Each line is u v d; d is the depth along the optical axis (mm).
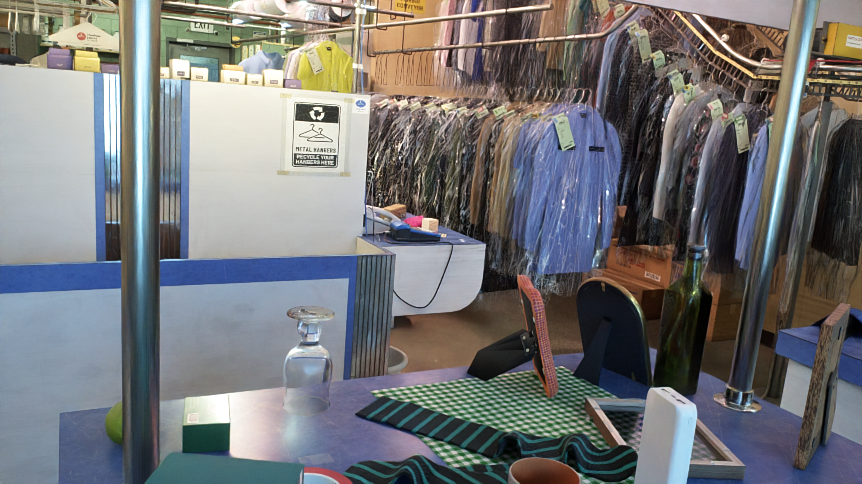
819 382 980
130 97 682
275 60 5423
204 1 10573
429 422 1054
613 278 5258
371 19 10523
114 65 2176
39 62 6756
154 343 742
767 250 1161
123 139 692
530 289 1148
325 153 2462
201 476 682
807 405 993
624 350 1284
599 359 1269
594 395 1216
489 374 1235
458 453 974
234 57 10924
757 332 1189
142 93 683
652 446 860
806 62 1103
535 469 817
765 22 3509
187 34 10561
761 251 1164
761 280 1171
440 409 1110
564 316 4982
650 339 4609
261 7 5176
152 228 716
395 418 1054
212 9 4600
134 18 667
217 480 677
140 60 676
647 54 3861
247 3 5511
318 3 4014
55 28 9780
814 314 4357
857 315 1713
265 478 688
